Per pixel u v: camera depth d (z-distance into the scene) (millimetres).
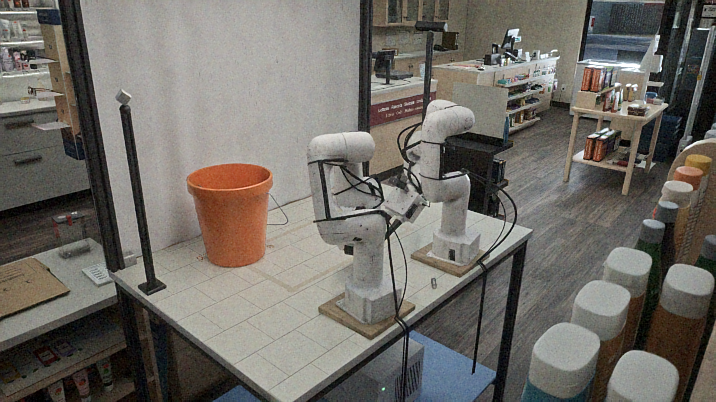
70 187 4428
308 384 1135
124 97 1271
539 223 4260
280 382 1139
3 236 3855
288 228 1899
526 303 3129
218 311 1392
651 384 377
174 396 2239
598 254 3752
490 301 3144
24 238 3830
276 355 1225
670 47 6327
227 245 1574
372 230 1275
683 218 729
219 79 1732
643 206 4657
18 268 1876
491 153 3130
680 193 722
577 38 8459
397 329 1345
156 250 1711
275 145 1994
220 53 1710
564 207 4601
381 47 7902
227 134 1815
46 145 4195
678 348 516
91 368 1964
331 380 1175
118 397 1910
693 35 6968
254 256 1633
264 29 1818
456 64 6688
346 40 2138
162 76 1580
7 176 4030
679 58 6756
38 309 1658
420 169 1539
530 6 8806
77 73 1349
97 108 1412
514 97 6767
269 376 1157
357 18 2153
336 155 1263
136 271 1584
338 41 2107
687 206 735
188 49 1624
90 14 1379
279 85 1933
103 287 1792
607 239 3993
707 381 282
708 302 503
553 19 8621
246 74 1811
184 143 1690
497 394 2203
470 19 9576
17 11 3973
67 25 1305
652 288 622
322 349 1249
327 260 1673
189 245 1755
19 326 1570
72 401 1873
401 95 5054
